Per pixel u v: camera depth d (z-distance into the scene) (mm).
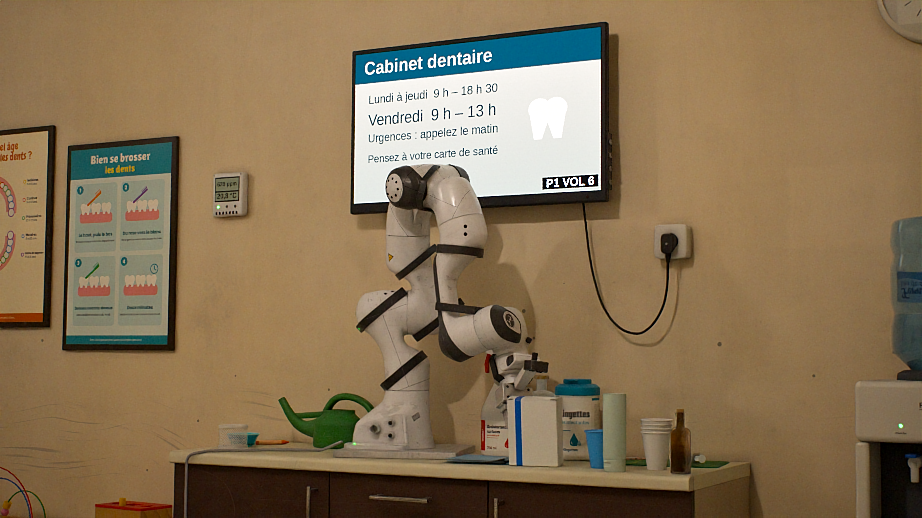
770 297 3133
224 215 3867
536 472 2898
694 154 3243
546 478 2885
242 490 3282
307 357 3730
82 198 4142
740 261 3172
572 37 3331
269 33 3866
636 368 3276
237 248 3869
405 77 3551
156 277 3984
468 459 3052
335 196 3722
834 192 3080
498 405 3050
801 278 3102
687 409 3209
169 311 3953
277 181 3818
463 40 3478
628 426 3276
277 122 3832
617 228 3324
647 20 3323
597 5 3389
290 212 3790
